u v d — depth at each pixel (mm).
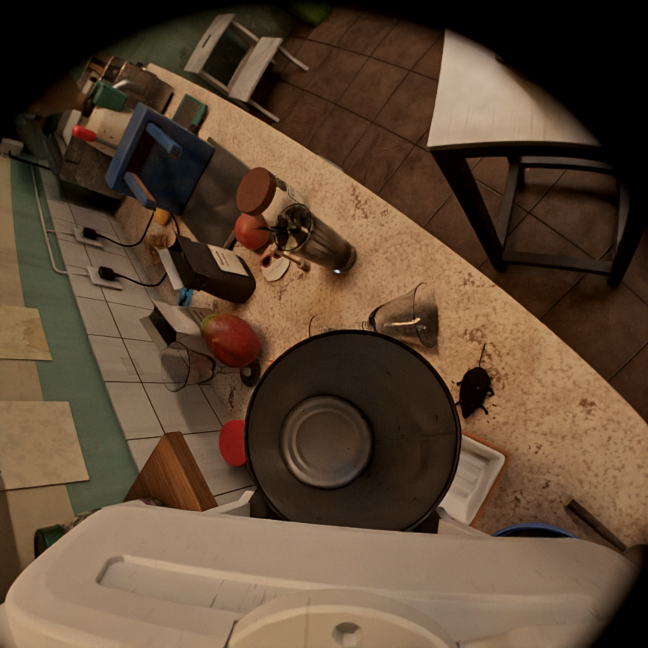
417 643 65
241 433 631
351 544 116
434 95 1331
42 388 589
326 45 1686
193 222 907
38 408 554
